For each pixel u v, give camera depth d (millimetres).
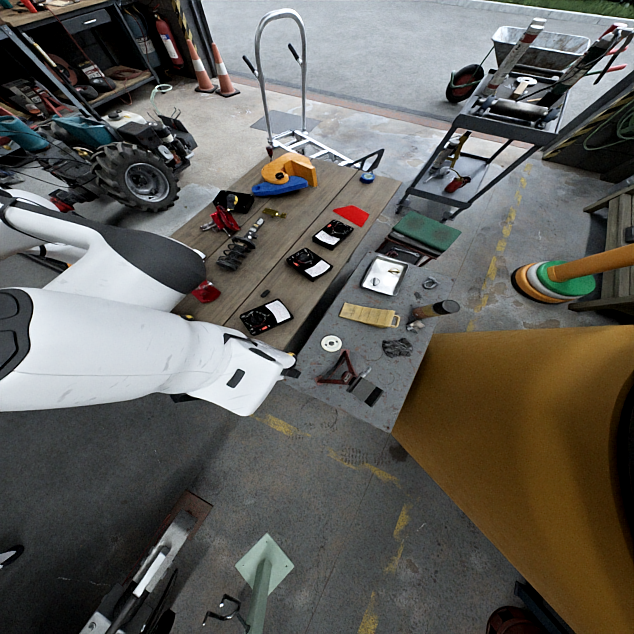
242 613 847
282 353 307
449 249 1616
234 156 2074
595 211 1796
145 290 177
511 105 942
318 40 3313
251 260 656
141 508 978
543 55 1865
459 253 1601
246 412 171
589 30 3578
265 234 700
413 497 1001
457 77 2321
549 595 366
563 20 3774
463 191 1478
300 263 618
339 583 883
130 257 168
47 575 887
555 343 512
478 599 867
